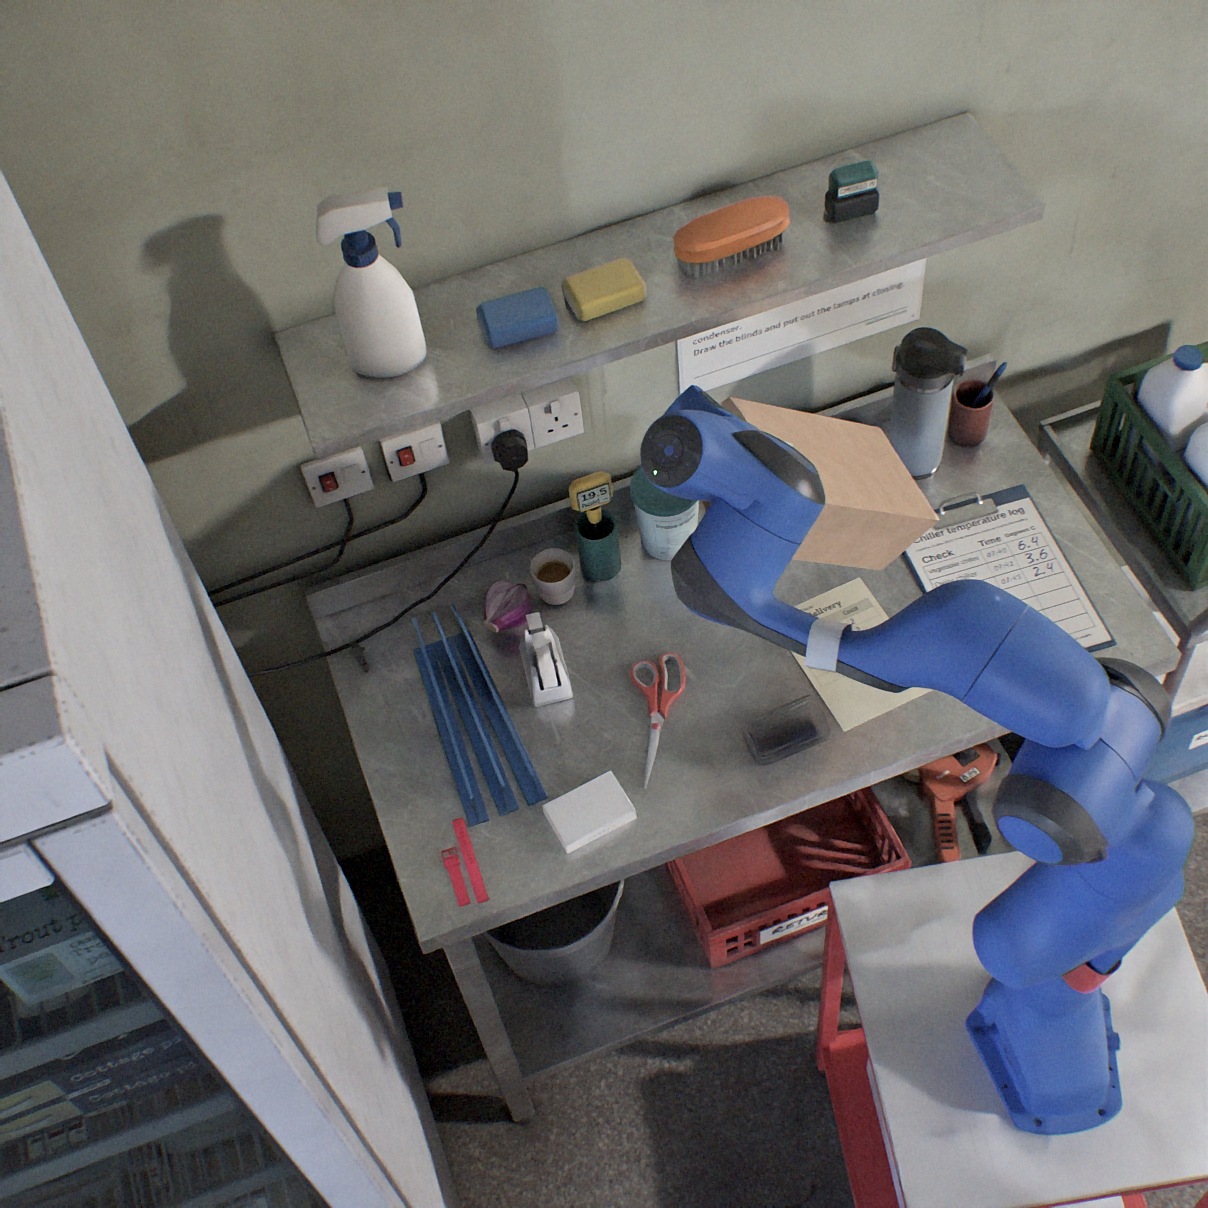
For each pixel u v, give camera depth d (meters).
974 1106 2.033
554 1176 2.738
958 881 2.207
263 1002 1.296
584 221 2.003
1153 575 2.370
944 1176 1.988
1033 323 2.489
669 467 1.536
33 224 1.729
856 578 2.315
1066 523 2.343
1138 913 1.669
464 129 1.833
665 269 1.968
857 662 1.530
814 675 2.228
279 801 1.984
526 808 2.150
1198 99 2.231
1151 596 2.387
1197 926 2.897
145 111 1.674
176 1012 1.200
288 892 1.729
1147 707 1.541
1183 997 2.091
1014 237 2.317
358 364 1.885
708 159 1.997
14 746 0.902
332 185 1.828
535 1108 2.807
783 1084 2.796
